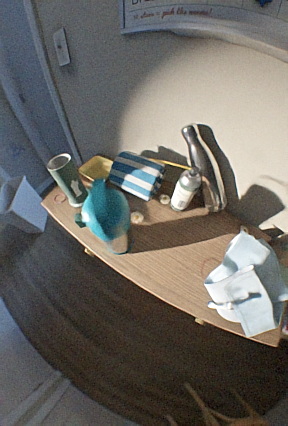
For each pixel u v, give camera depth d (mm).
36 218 1026
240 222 336
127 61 199
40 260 969
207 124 234
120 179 346
